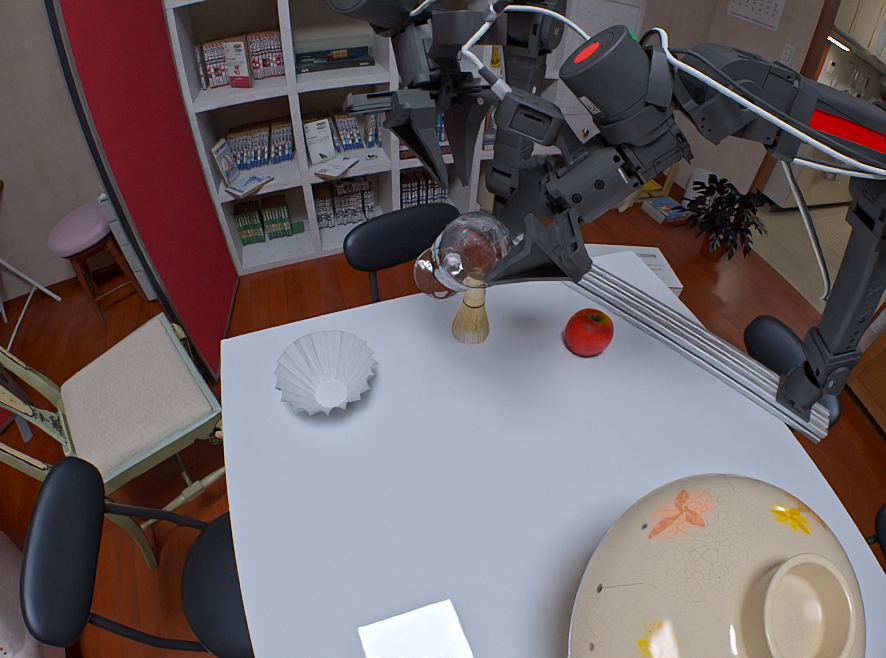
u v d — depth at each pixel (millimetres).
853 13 1625
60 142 1167
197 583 549
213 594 540
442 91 324
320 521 427
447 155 1704
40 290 1521
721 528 234
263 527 414
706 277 1946
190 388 816
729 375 589
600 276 704
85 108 588
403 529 431
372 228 850
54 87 1010
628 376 597
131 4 676
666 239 2149
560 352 620
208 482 917
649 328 651
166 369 835
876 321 1477
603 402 563
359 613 364
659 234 2177
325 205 1841
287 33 1108
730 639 179
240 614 526
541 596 387
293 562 392
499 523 442
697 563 218
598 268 719
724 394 581
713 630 185
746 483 270
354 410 530
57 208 1336
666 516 254
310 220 1672
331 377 559
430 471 481
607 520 447
